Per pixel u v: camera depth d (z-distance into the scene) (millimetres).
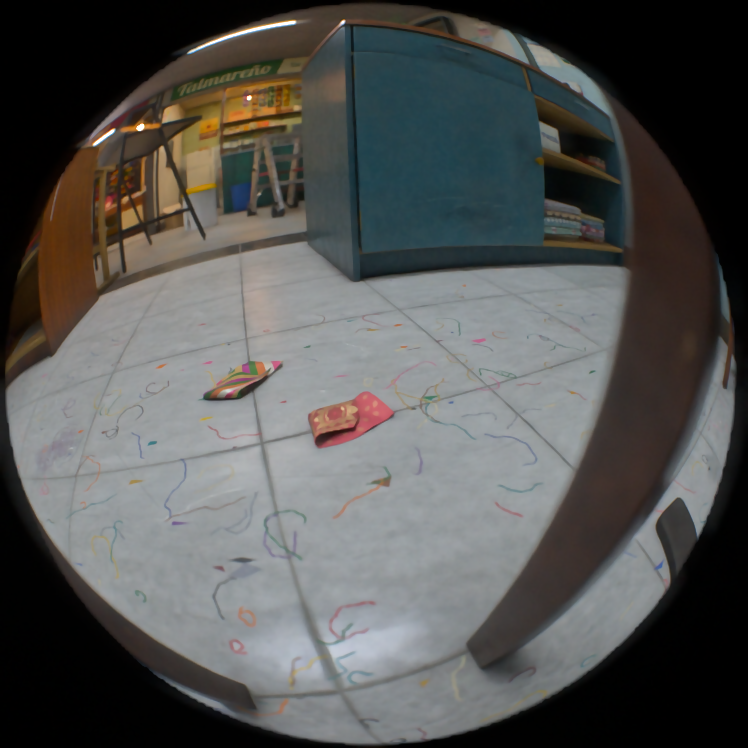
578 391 470
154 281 1193
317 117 919
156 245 2363
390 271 966
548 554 110
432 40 583
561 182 1451
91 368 598
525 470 354
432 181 828
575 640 164
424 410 455
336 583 257
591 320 699
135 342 690
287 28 1769
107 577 209
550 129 884
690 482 262
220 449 400
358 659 192
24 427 387
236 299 863
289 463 382
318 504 333
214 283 1022
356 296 821
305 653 195
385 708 145
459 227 916
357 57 577
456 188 856
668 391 57
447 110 728
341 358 576
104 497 309
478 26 1098
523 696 123
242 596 238
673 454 55
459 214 897
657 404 61
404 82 654
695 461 288
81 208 807
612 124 876
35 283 870
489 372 525
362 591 250
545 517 296
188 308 844
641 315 63
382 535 300
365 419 442
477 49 618
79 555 214
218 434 424
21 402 471
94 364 613
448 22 1307
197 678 94
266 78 3189
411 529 305
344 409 443
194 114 4695
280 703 142
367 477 363
